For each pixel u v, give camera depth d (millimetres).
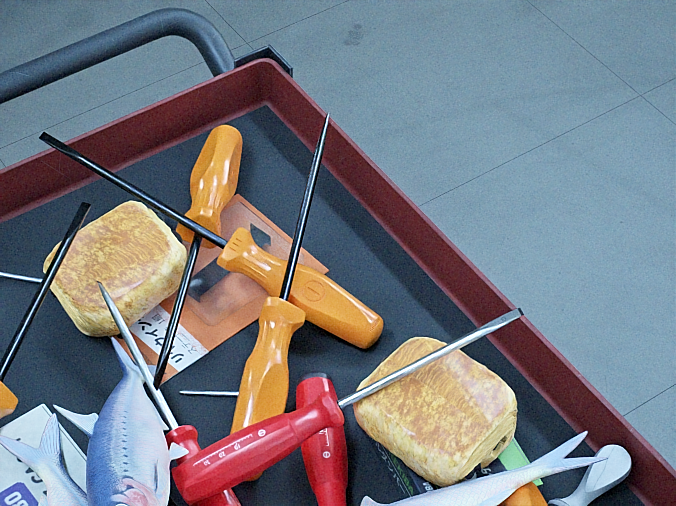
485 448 848
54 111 2281
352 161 1067
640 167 2211
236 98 1128
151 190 1084
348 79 2337
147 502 772
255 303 1011
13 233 1054
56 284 973
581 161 2219
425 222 1009
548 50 2388
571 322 2010
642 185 2186
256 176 1094
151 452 820
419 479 872
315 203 1077
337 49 2385
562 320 2013
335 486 891
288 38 2402
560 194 2172
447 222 2132
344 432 942
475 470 849
